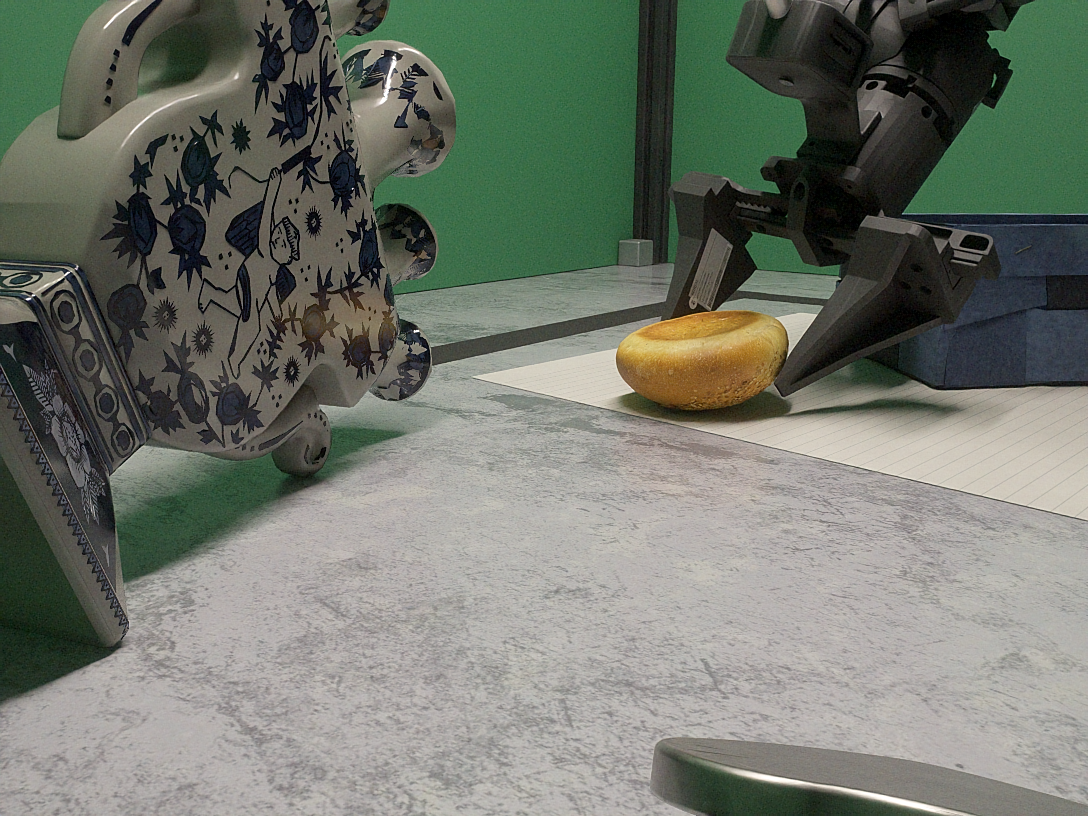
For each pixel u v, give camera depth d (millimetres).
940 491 335
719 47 1013
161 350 249
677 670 215
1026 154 858
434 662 217
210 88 258
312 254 307
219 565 269
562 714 197
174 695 203
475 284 891
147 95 252
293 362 302
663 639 229
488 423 417
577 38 954
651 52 1036
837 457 371
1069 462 367
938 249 405
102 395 235
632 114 1050
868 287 411
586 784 175
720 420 423
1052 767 181
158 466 355
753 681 211
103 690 205
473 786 174
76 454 214
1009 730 193
